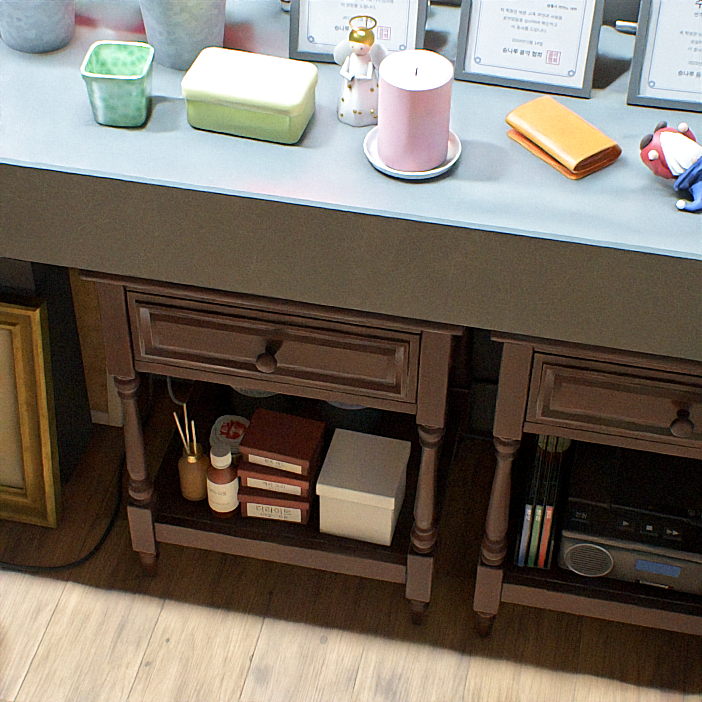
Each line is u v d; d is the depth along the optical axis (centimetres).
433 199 152.9
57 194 158.8
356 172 156.2
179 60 169.4
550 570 194.8
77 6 180.7
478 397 227.6
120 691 196.1
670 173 152.1
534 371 166.6
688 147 150.6
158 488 206.1
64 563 211.7
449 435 214.4
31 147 158.8
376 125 162.7
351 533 197.6
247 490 197.8
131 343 177.3
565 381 166.2
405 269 155.8
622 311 153.5
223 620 204.7
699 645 202.7
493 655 201.0
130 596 207.6
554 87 167.0
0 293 197.8
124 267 164.1
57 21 170.8
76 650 200.8
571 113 159.8
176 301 170.9
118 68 163.4
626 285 151.1
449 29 177.8
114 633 202.9
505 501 183.1
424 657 200.7
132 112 160.2
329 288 159.8
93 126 161.9
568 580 193.7
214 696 195.7
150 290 170.7
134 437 189.3
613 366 163.6
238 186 154.2
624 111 165.3
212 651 200.9
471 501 221.4
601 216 151.2
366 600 207.6
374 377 171.9
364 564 196.7
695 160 150.6
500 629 204.2
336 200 152.6
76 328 215.8
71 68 170.4
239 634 203.1
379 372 171.2
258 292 162.4
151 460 226.7
